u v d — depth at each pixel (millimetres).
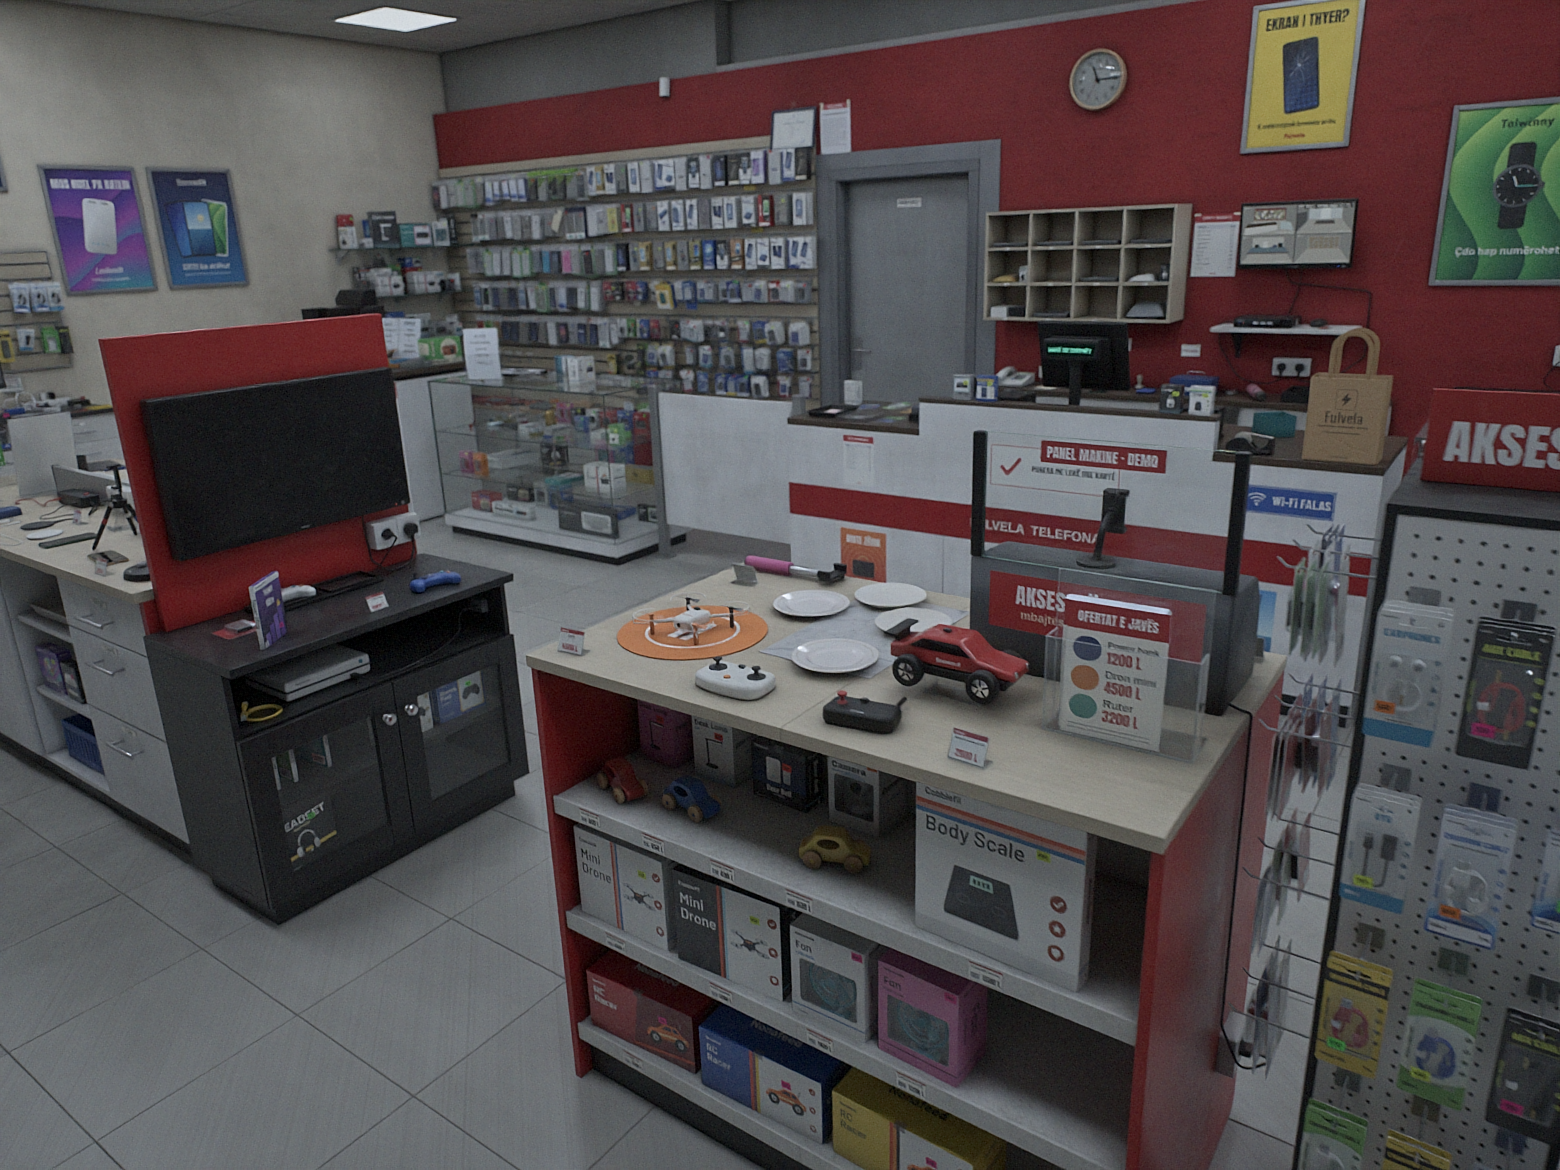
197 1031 2524
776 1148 2009
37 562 3176
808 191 6573
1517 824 1305
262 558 3072
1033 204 5801
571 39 7561
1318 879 2944
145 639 2857
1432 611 1230
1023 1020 1871
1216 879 1680
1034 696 1778
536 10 6984
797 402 5305
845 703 1711
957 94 5889
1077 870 1485
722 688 1815
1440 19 4569
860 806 1989
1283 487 3701
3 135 6167
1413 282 4874
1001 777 1520
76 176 6489
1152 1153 1596
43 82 6286
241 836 2825
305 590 3078
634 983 2210
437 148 8467
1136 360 5696
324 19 7049
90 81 6479
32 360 6435
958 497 4459
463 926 2878
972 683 1701
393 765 3076
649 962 2091
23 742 3777
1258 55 4993
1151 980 1433
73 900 3058
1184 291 5444
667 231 7303
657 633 2115
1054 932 1536
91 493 3860
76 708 3479
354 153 7921
